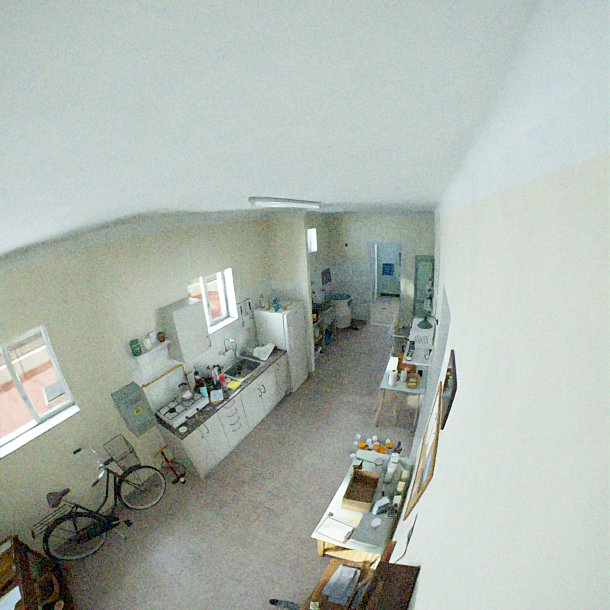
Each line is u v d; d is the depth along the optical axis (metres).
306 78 0.254
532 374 0.245
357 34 0.145
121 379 2.043
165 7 0.073
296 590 1.069
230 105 0.318
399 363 3.456
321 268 6.294
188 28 0.108
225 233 3.305
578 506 0.061
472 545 0.187
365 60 0.198
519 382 0.288
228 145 0.537
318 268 6.134
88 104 0.159
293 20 0.124
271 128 0.459
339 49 0.178
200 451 2.348
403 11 0.096
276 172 0.962
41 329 1.318
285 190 1.573
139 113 0.249
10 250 0.774
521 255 0.330
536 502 0.114
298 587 1.102
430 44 0.136
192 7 0.083
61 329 1.438
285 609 0.870
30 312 1.131
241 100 0.306
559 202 0.169
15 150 0.142
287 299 4.368
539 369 0.225
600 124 0.062
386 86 0.264
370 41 0.155
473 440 0.451
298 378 4.237
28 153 0.170
